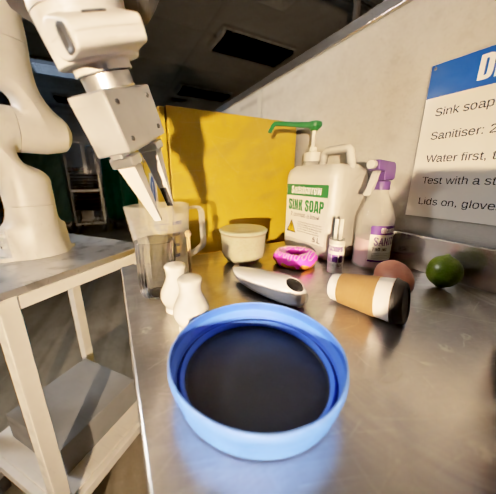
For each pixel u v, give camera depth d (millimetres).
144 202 336
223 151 691
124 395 866
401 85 531
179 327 325
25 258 630
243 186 748
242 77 4750
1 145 561
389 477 167
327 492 159
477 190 439
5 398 1182
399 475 168
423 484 163
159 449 184
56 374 1326
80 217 5032
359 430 198
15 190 600
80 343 1051
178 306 307
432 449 184
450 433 195
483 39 412
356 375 253
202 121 643
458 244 464
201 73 4567
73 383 886
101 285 2419
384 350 289
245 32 3258
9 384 1262
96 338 1622
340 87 665
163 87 5268
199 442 189
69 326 1753
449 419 207
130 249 730
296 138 842
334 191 545
